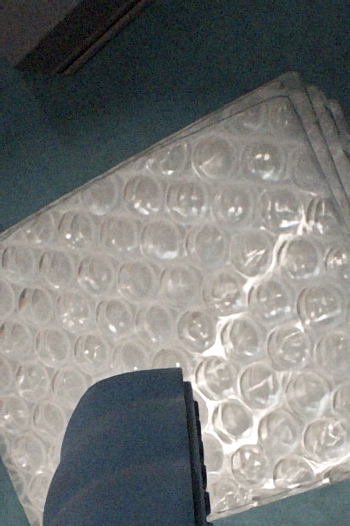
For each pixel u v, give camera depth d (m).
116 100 0.255
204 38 0.239
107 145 0.259
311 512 0.263
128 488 0.102
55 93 0.262
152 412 0.125
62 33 0.230
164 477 0.104
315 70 0.230
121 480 0.105
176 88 0.246
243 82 0.238
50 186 0.271
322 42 0.227
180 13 0.240
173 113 0.249
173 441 0.116
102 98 0.256
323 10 0.225
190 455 0.116
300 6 0.227
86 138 0.262
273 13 0.230
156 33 0.244
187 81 0.245
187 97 0.246
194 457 0.116
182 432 0.118
